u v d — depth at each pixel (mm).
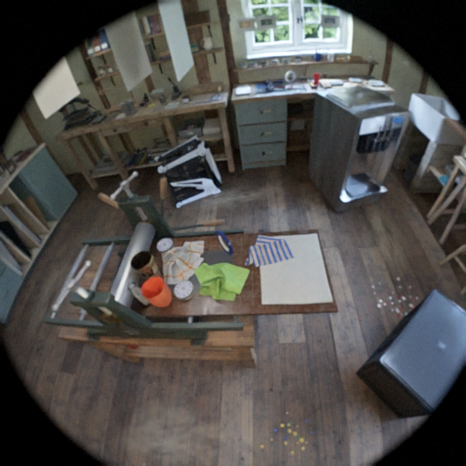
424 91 2312
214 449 1192
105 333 954
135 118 2330
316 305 807
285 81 2407
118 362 1584
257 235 1052
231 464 1131
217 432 1250
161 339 961
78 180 3421
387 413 1171
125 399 1416
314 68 2400
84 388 1478
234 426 1261
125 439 1253
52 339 1750
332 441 1137
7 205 2128
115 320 780
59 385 1497
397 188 2343
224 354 1327
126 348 1416
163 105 2416
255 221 2302
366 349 1431
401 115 1520
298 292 844
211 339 936
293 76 2302
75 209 2908
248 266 951
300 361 1449
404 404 1032
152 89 2622
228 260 982
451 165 1891
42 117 2797
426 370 945
